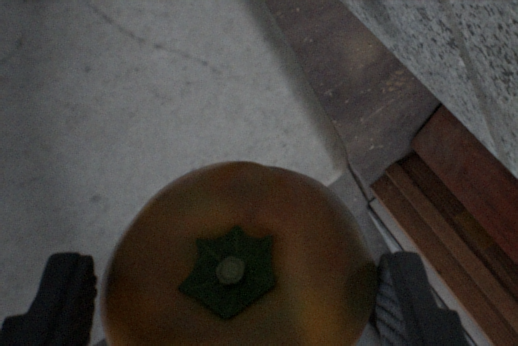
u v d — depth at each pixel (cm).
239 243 26.2
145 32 44.3
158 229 26.4
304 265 24.8
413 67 62.3
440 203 174.0
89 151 46.1
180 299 25.4
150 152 48.0
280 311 24.7
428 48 55.1
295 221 25.4
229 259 25.7
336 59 162.5
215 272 26.0
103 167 47.0
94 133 45.7
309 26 155.8
